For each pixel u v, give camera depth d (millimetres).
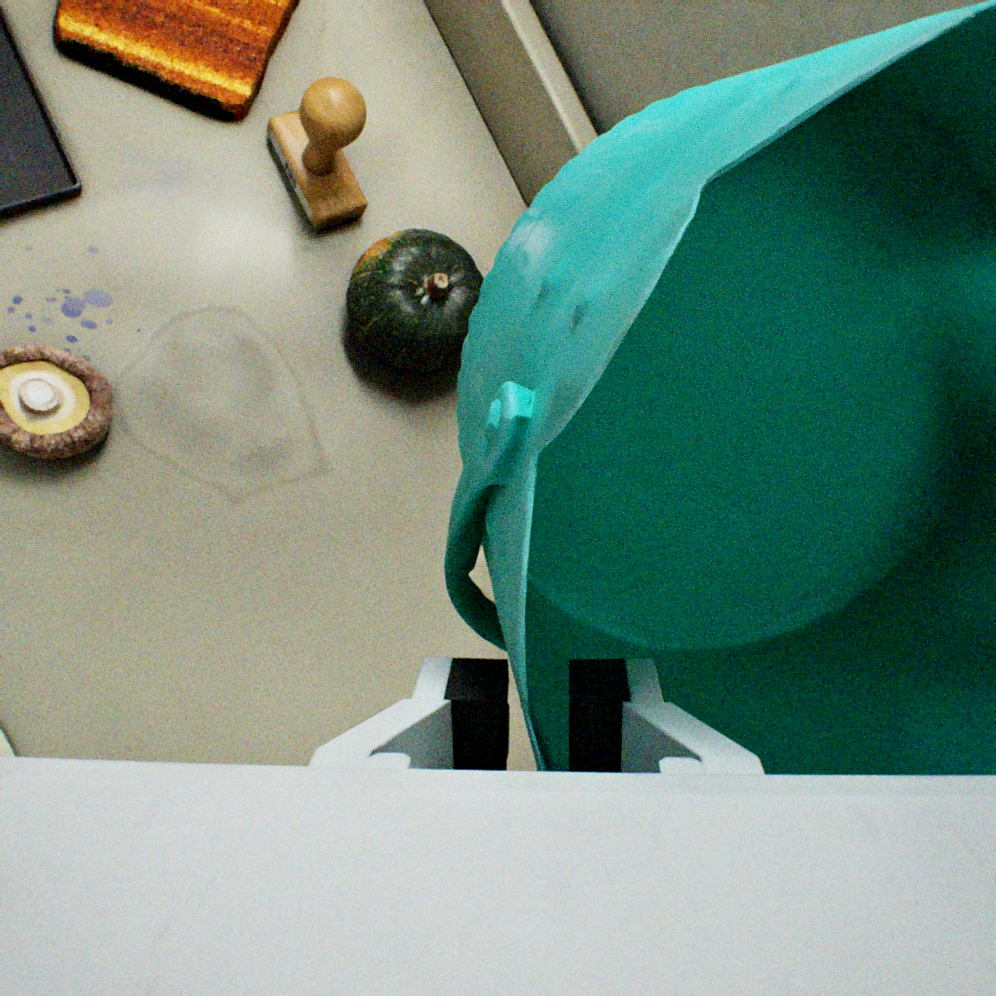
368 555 453
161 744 404
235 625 424
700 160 121
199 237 454
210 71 459
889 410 260
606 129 465
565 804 100
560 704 200
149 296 440
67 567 404
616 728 141
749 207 228
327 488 452
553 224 177
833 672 265
